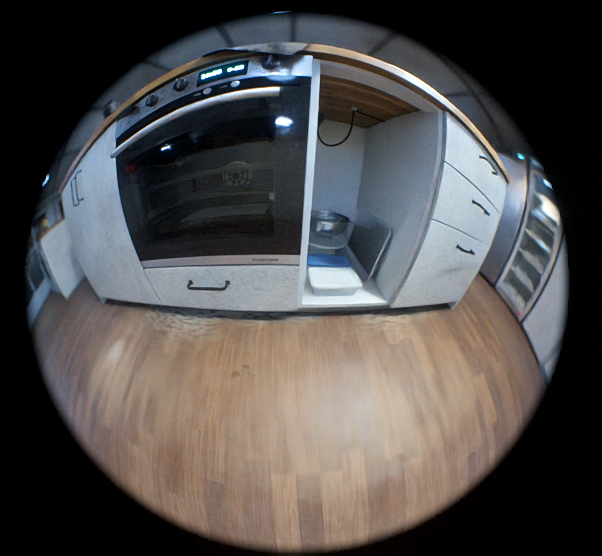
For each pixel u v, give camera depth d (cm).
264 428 31.7
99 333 38.0
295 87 15.1
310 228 75.1
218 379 42.0
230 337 55.6
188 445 21.5
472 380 32.0
